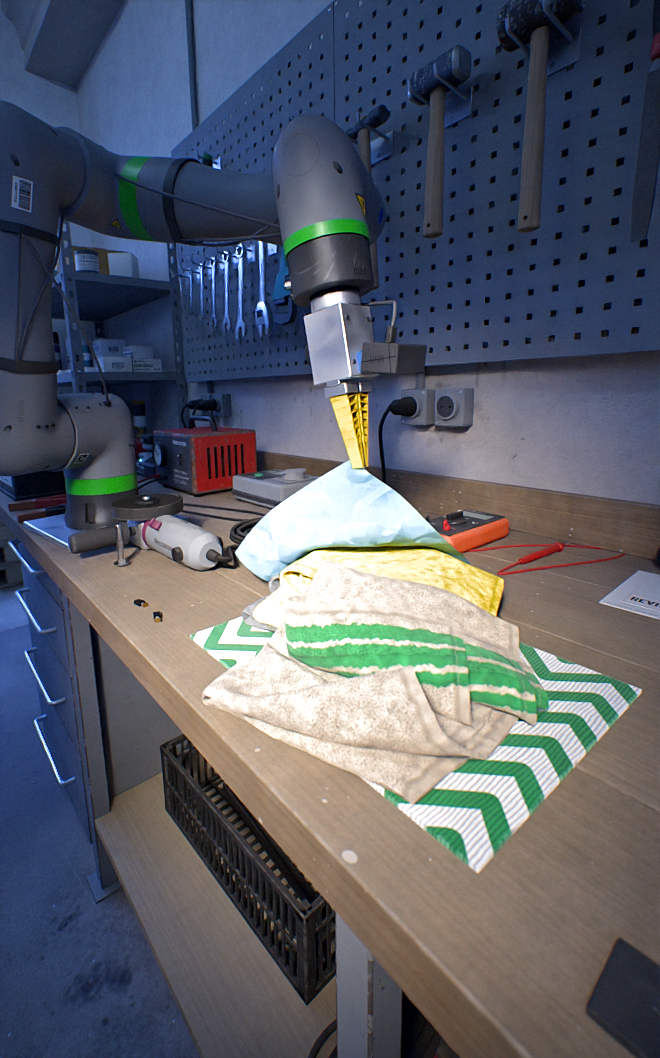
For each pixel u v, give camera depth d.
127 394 2.399
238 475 1.185
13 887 1.187
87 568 0.755
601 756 0.347
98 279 1.633
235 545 0.818
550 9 0.664
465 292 0.886
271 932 0.882
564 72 0.717
